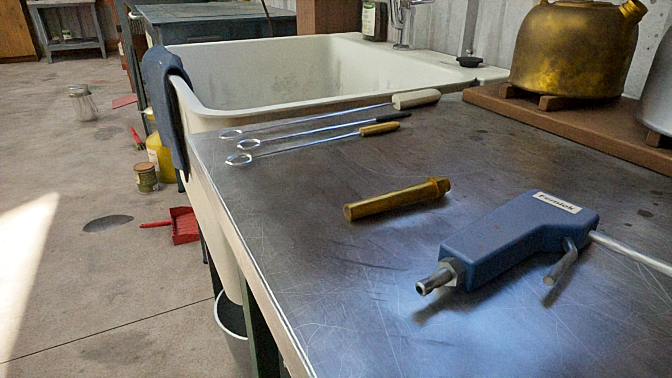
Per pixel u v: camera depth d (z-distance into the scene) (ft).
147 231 5.984
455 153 1.351
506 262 0.811
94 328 4.372
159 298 4.771
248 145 1.422
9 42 16.229
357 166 1.264
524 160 1.302
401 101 1.757
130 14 4.753
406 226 0.976
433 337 0.683
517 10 2.577
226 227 1.072
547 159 1.315
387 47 3.155
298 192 1.119
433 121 1.632
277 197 1.100
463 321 0.714
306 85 3.858
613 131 1.370
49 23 17.731
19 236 5.874
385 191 1.123
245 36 4.354
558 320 0.715
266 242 0.920
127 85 13.431
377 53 3.103
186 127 2.324
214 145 1.422
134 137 8.750
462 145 1.412
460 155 1.344
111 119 10.415
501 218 0.872
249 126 1.592
